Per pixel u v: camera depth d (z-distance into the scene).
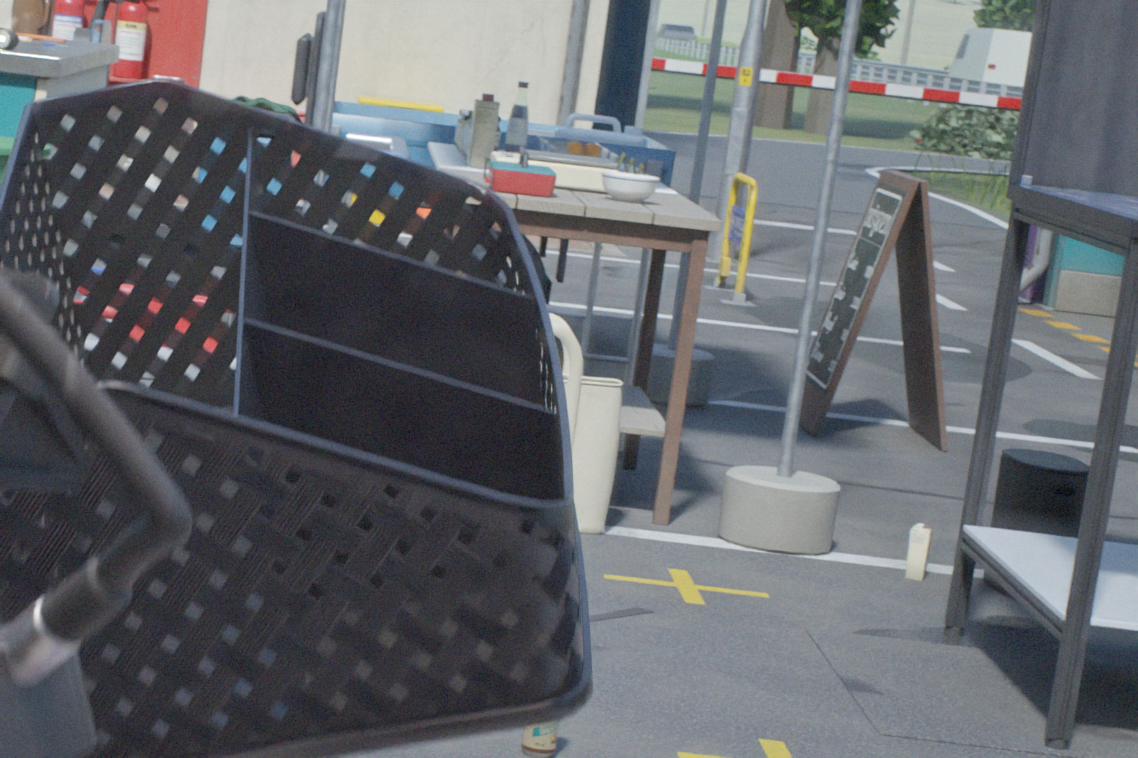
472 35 14.582
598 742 4.492
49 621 0.511
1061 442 8.757
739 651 5.272
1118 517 7.380
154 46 14.665
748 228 12.073
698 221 6.378
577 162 6.840
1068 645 4.734
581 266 13.149
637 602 5.618
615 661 5.076
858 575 6.168
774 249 15.574
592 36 14.547
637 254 14.199
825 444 8.147
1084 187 5.515
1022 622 5.844
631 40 16.718
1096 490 4.688
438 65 14.618
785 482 6.319
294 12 14.615
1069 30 5.475
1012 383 10.255
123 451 0.496
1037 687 5.227
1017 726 4.900
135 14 14.480
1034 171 5.509
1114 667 5.481
